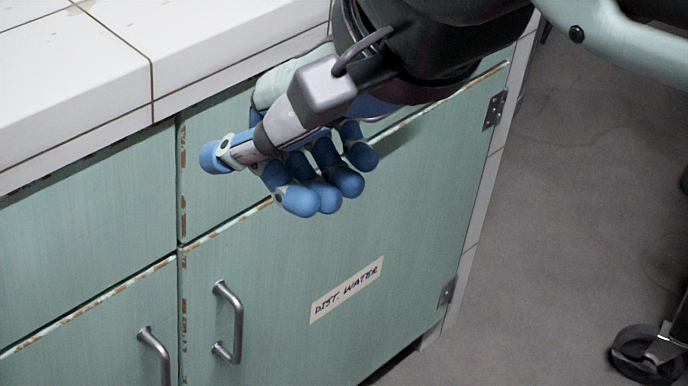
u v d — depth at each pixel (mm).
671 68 284
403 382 1616
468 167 1342
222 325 1093
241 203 989
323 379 1376
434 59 374
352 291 1287
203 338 1078
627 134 2167
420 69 377
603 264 1863
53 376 918
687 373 1688
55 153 752
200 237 979
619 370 1678
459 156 1301
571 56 2374
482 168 1435
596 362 1686
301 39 899
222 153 490
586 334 1730
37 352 882
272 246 1078
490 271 1820
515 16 391
